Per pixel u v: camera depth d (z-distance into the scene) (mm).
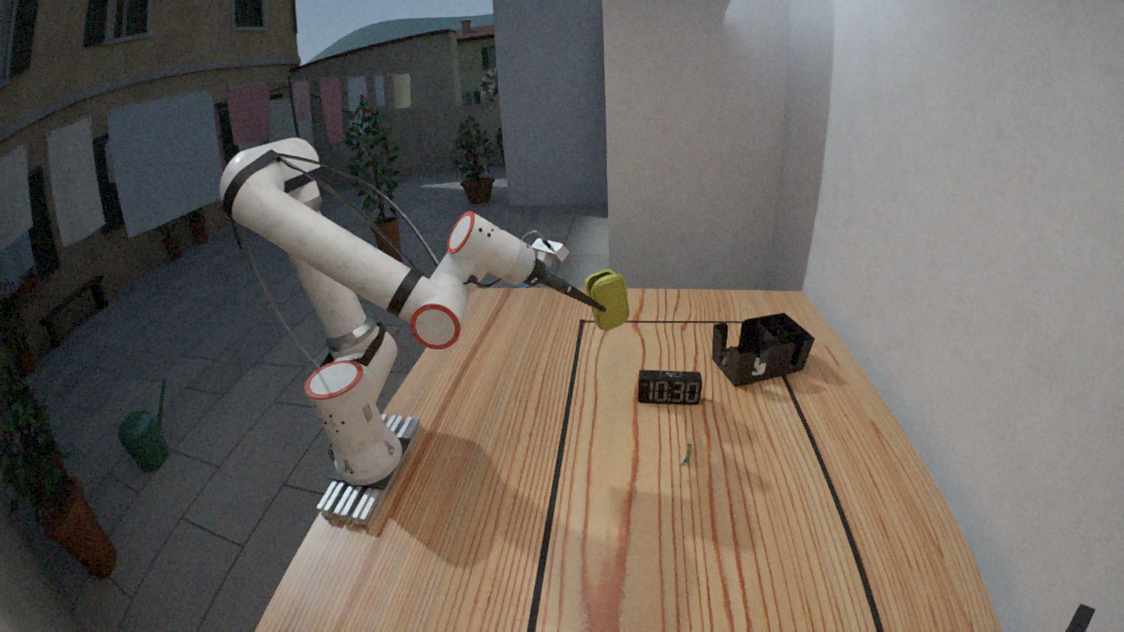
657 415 940
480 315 1391
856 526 626
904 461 733
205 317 3086
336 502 702
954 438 677
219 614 947
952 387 701
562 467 818
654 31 1484
